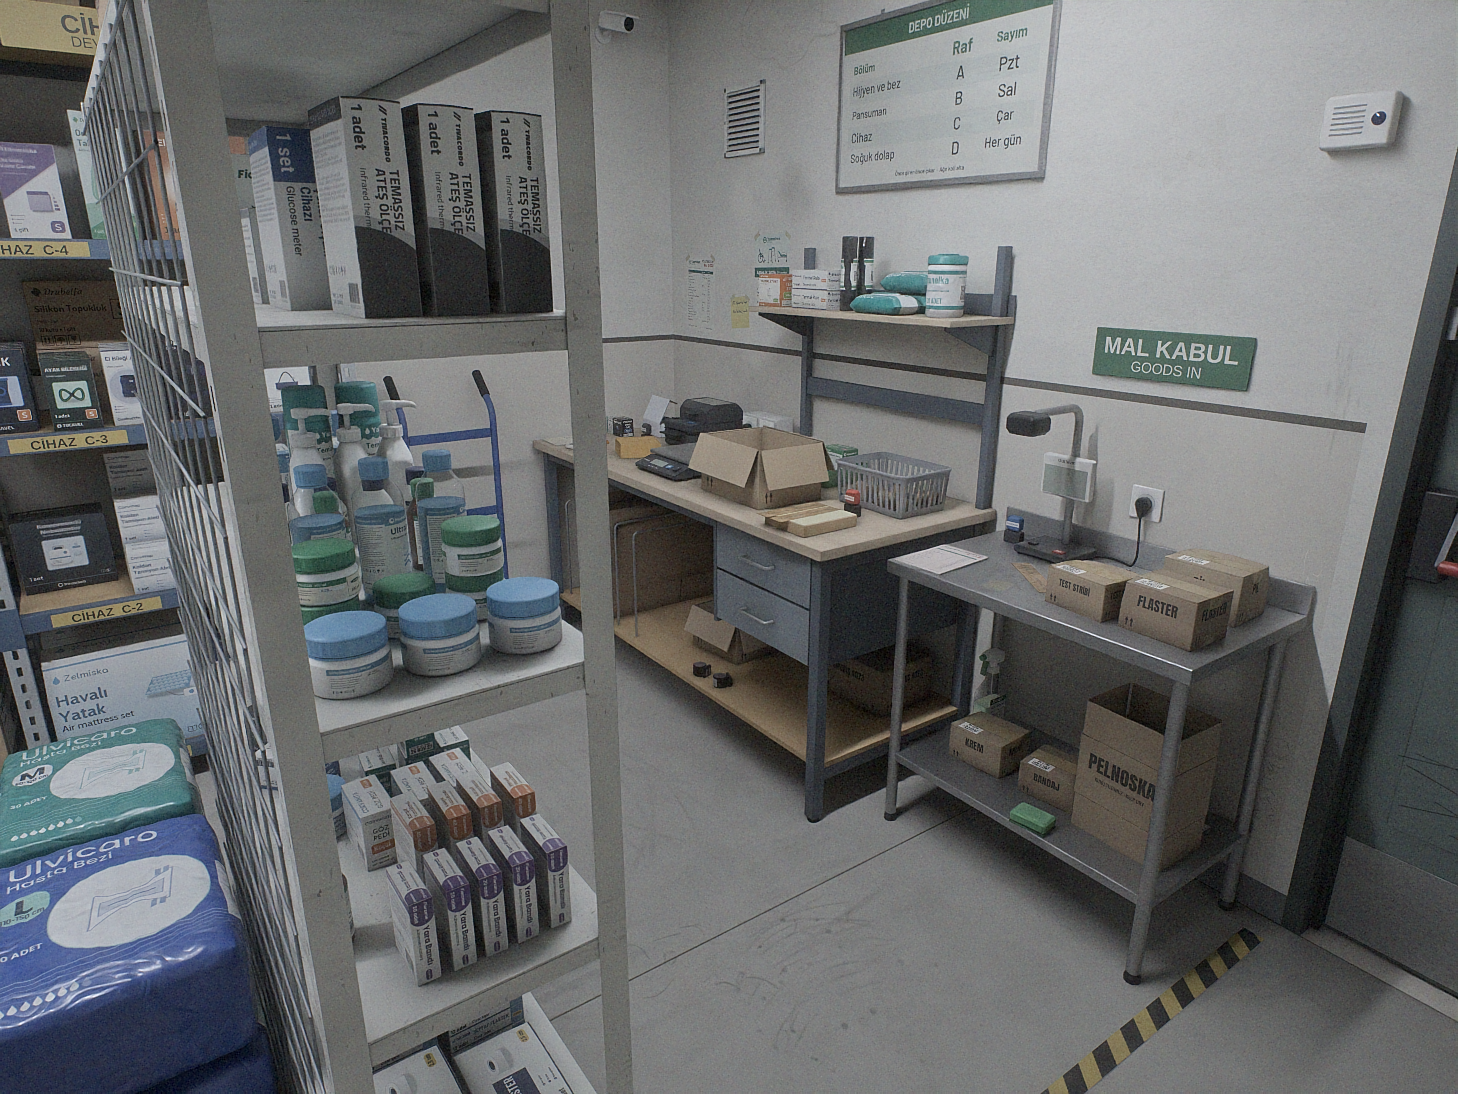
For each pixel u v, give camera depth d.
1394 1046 1.900
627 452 3.385
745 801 2.748
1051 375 2.496
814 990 2.041
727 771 2.907
